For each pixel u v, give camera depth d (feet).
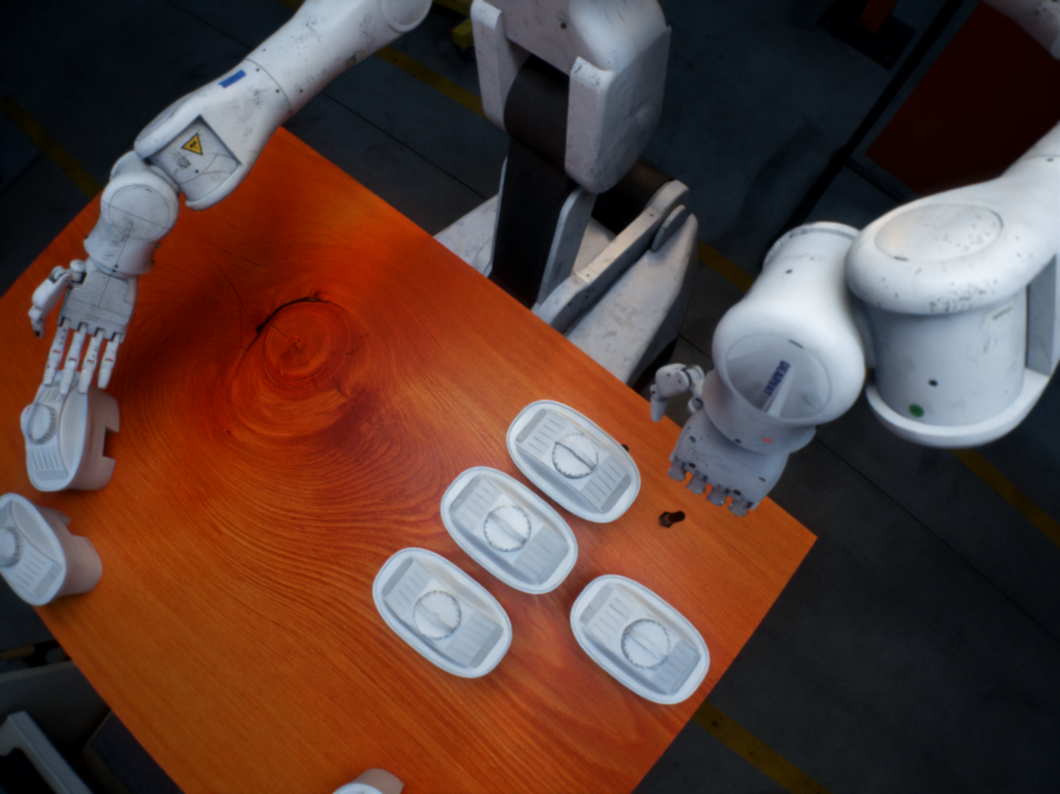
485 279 2.604
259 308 2.567
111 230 1.645
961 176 3.804
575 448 1.916
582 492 2.005
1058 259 0.630
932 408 0.771
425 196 5.471
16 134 5.703
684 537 2.312
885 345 0.782
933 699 4.274
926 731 4.204
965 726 4.201
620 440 2.415
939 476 4.778
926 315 0.685
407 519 2.326
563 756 2.091
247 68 1.700
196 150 1.655
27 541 1.921
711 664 2.181
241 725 2.102
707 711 4.291
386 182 5.516
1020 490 4.738
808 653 4.401
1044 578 4.520
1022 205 0.658
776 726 4.252
